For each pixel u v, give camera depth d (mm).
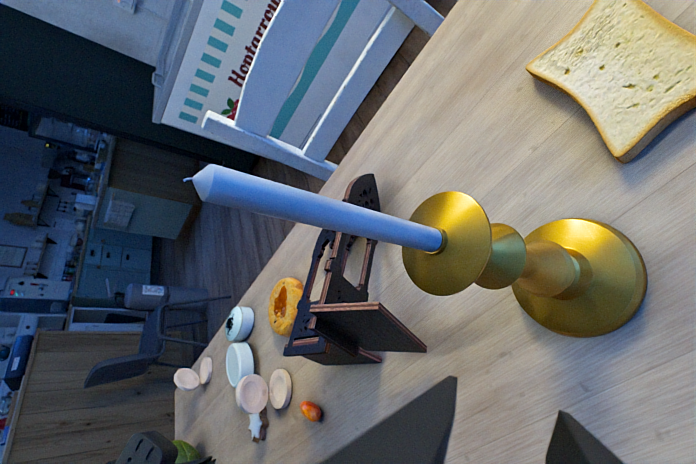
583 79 271
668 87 229
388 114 469
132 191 3423
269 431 551
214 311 2954
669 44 233
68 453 2287
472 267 153
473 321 320
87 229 4687
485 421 295
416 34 1609
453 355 329
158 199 3582
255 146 671
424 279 171
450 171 372
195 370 861
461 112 375
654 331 223
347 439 416
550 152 295
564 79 282
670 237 226
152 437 369
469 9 393
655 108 233
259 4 1348
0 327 3944
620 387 231
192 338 3235
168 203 3656
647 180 240
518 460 270
